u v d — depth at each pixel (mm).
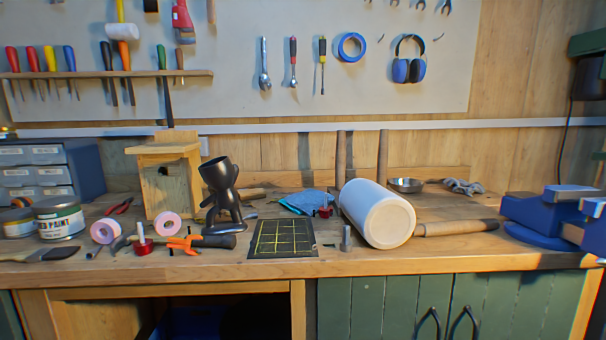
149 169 831
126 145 1178
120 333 1052
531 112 1197
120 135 1143
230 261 615
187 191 852
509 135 1220
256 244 688
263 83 1066
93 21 1030
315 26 1058
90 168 1100
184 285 671
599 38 1010
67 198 773
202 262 614
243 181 1210
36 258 627
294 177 1213
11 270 598
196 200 922
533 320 704
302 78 1104
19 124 1143
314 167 1229
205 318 1254
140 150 786
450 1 1014
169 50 1063
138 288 669
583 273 673
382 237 638
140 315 1192
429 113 1184
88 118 1117
